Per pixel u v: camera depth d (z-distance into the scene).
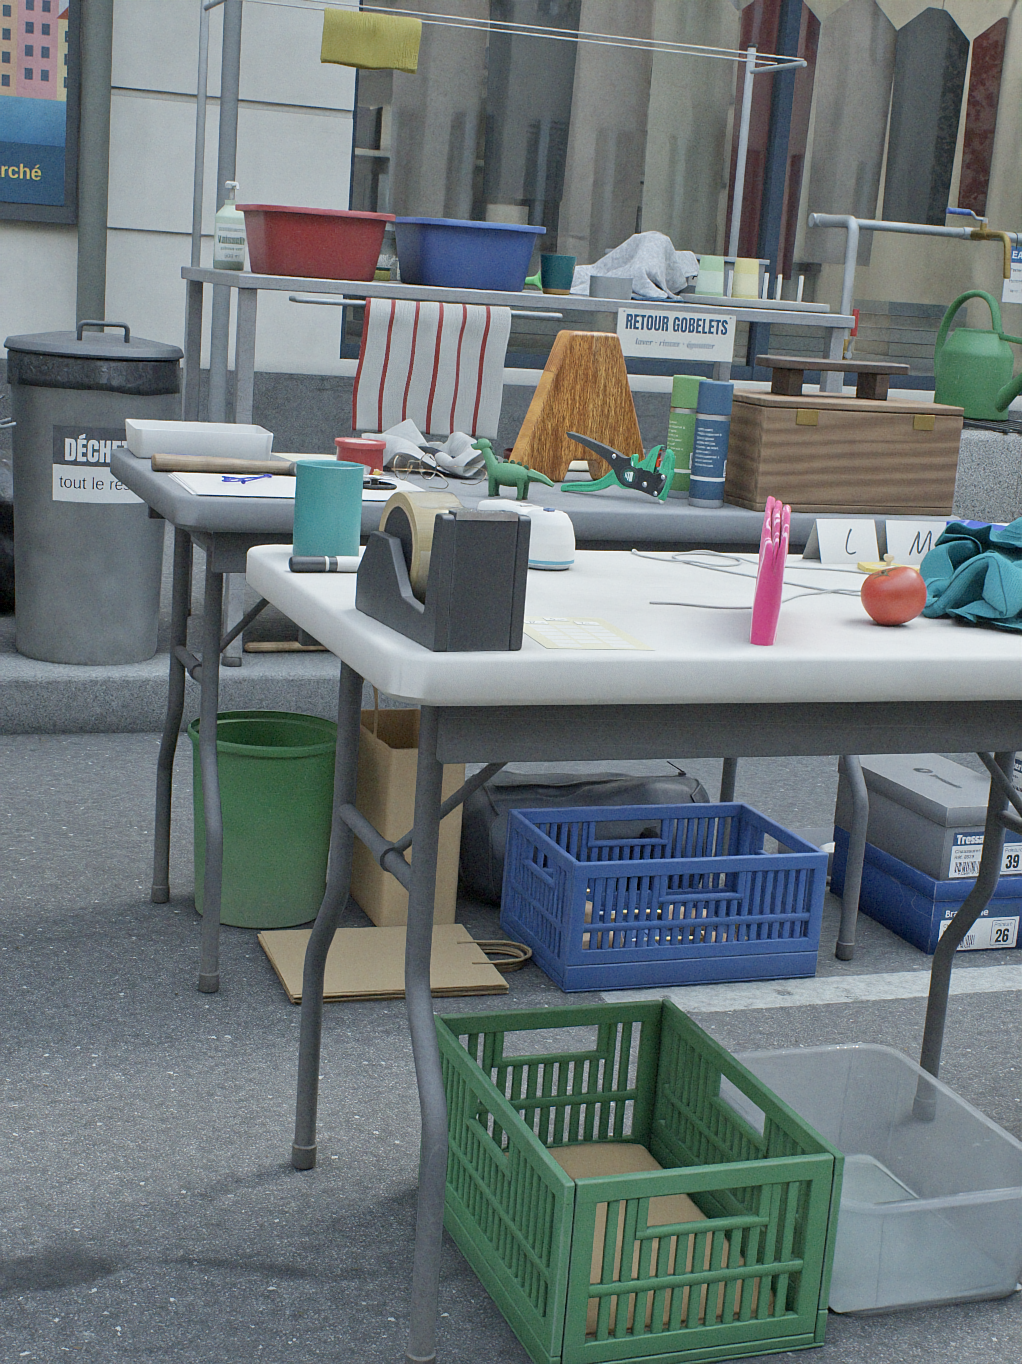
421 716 1.790
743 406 2.835
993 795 2.349
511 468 2.727
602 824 3.233
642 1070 2.288
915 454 2.887
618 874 2.843
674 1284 1.874
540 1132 2.263
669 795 3.282
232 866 3.008
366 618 1.755
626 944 2.876
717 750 1.770
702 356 4.520
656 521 2.734
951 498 2.928
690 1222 1.871
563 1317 1.836
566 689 1.659
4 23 6.145
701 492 2.800
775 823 3.107
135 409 4.131
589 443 2.844
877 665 1.760
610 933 2.975
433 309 4.202
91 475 4.122
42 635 4.221
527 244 4.415
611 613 1.874
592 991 2.873
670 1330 1.885
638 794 3.259
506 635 1.649
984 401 5.069
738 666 1.711
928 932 3.137
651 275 4.637
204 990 2.755
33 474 4.150
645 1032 2.278
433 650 1.625
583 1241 1.826
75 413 4.089
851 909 3.070
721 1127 2.147
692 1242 2.072
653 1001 2.276
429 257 4.372
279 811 2.986
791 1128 1.991
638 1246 2.054
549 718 1.705
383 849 1.919
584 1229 1.823
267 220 4.235
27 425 4.136
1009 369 5.070
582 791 3.263
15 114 6.215
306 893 3.055
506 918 3.089
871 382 2.942
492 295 4.317
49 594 4.193
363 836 1.985
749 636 1.785
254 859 3.000
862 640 1.829
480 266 4.387
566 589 1.996
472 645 1.638
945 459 2.909
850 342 4.852
